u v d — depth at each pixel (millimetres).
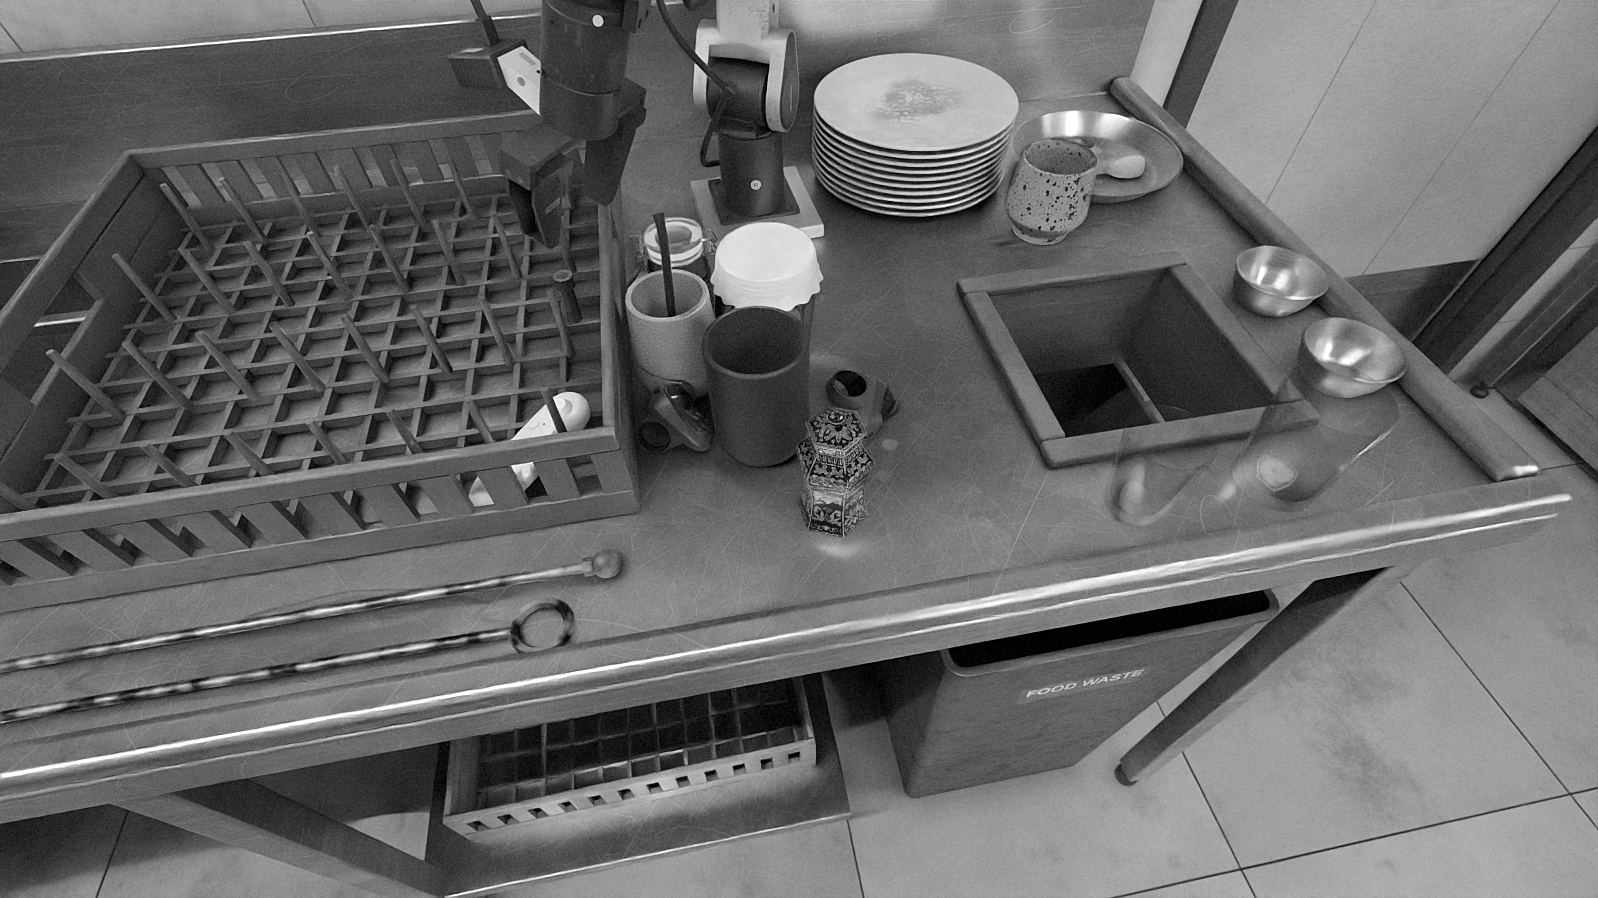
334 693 469
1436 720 1299
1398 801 1216
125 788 471
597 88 502
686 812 1039
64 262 659
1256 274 744
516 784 1055
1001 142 788
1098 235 806
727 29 685
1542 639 1391
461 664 482
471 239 799
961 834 1195
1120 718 1028
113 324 704
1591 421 1596
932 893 1143
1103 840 1187
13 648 516
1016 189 762
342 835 771
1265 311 705
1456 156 1365
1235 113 1207
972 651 1386
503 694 470
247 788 641
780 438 569
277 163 795
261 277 782
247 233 834
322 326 711
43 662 499
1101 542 556
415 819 1222
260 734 455
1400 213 1451
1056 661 740
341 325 711
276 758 478
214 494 480
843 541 561
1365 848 1173
